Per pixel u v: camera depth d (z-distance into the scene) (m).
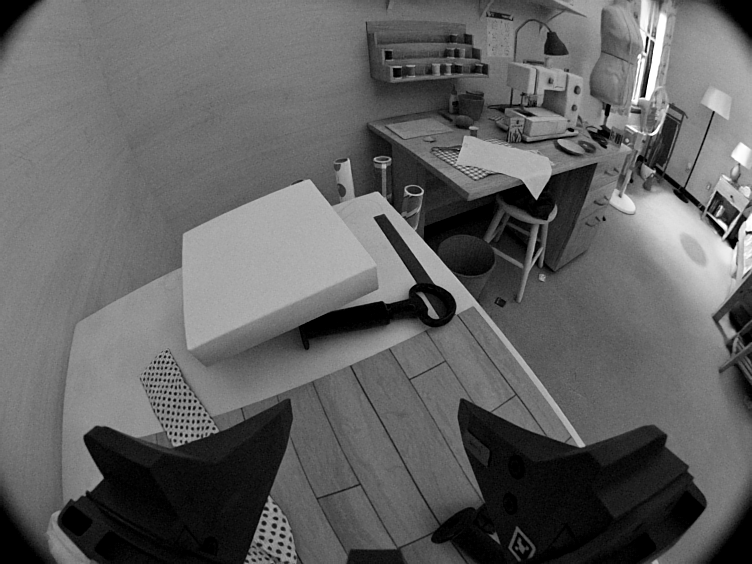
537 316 1.271
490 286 1.418
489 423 0.086
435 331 0.266
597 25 0.992
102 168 0.488
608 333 1.142
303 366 0.252
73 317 0.303
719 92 0.905
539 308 1.300
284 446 0.098
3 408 0.094
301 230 0.243
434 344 0.257
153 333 0.280
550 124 0.851
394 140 0.907
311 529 0.152
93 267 0.408
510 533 0.057
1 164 0.135
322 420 0.216
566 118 0.896
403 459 0.191
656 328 1.090
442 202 1.296
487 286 1.419
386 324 0.267
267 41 0.687
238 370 0.250
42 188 0.246
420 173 0.952
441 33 0.873
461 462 0.184
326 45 0.781
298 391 0.234
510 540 0.055
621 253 1.494
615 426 0.829
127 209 0.624
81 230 0.379
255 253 0.229
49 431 0.153
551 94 0.882
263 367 0.252
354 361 0.253
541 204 1.026
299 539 0.146
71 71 0.281
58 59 0.220
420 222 1.112
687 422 0.680
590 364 1.057
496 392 0.220
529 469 0.058
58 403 0.195
